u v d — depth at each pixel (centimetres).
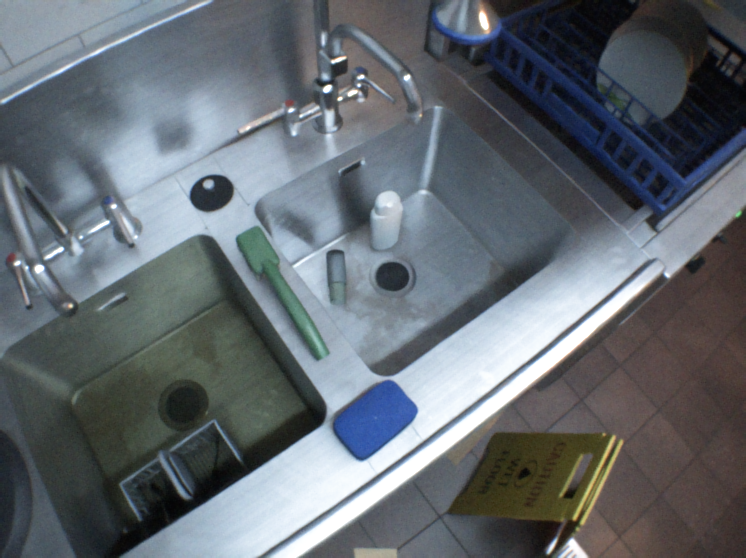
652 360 169.7
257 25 79.3
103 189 85.6
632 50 93.3
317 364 77.5
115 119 76.5
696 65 96.7
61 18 61.5
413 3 95.8
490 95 103.8
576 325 78.4
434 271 115.3
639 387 165.4
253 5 75.8
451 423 71.8
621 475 152.4
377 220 106.5
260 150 95.9
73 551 64.5
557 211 90.4
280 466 70.7
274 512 67.8
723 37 102.0
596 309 79.6
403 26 99.5
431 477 153.0
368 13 91.3
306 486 69.5
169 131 85.3
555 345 76.8
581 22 111.1
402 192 121.0
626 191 107.9
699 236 89.1
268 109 95.9
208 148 94.2
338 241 118.5
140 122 80.0
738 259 188.7
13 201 55.3
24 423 74.2
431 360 77.9
